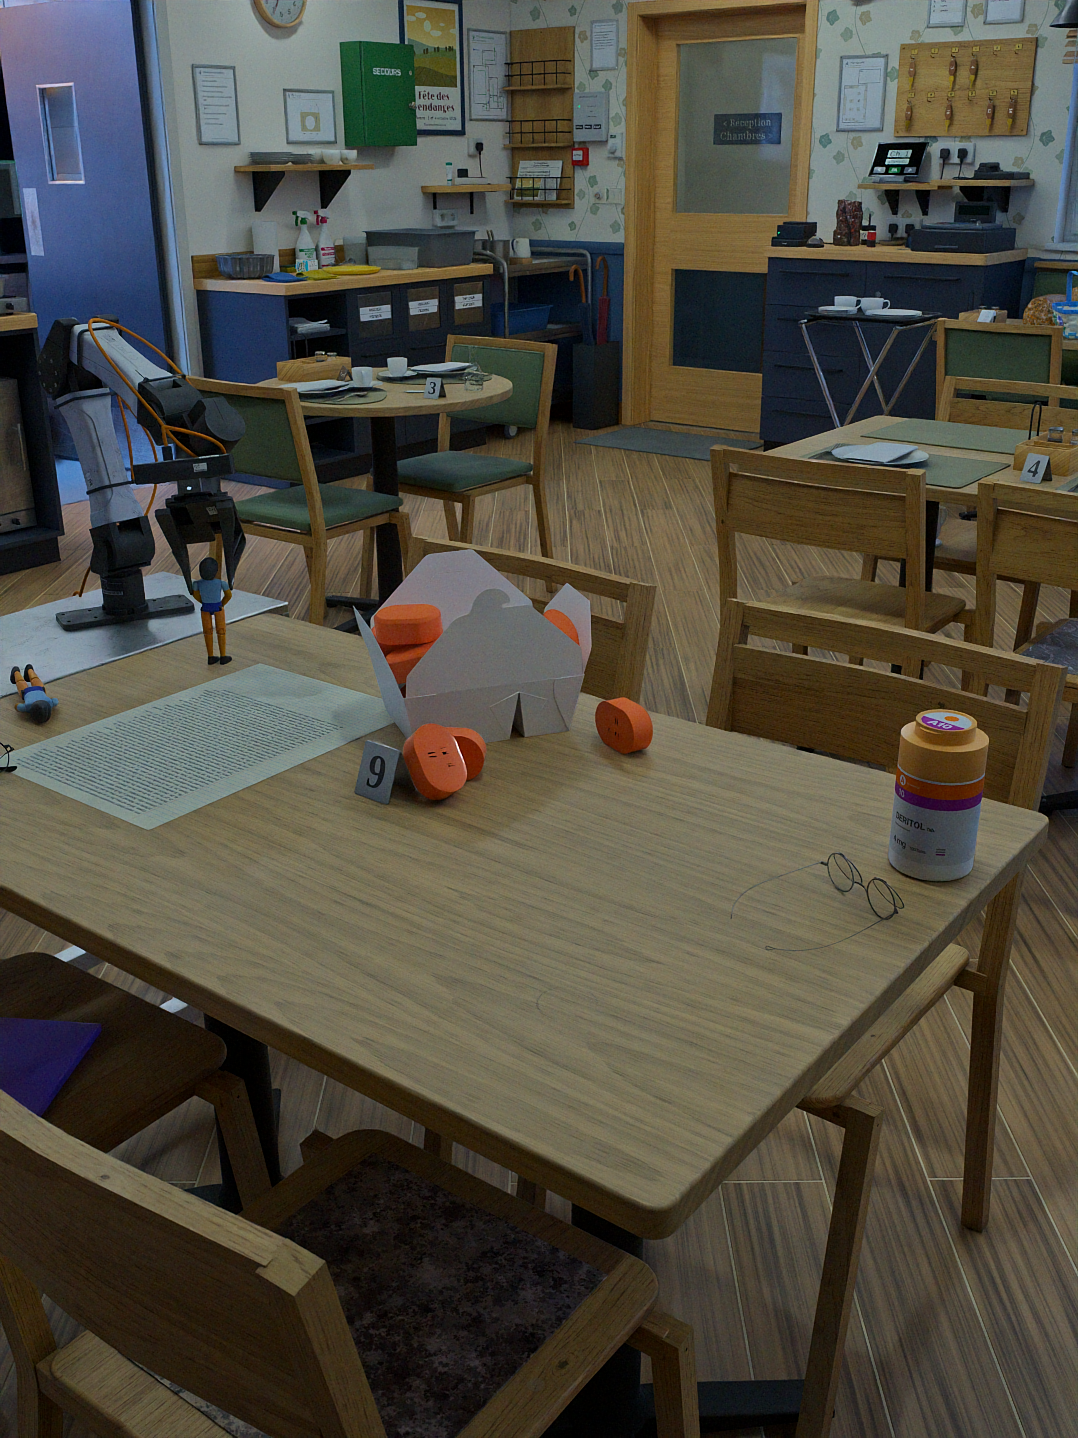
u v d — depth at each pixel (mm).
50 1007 1666
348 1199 1351
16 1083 1511
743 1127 998
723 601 3085
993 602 2717
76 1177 839
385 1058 1079
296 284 5991
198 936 1250
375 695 1808
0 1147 886
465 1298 1232
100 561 2094
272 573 5087
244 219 6433
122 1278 902
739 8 6738
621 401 7830
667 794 1521
